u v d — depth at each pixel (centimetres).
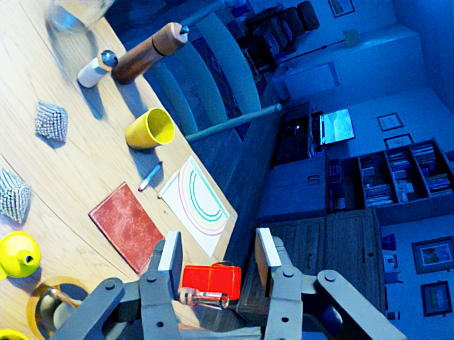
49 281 27.0
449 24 172.5
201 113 203.3
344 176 272.3
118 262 37.7
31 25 30.3
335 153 317.1
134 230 41.3
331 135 312.9
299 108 376.8
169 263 11.4
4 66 26.5
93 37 41.2
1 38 25.9
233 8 331.9
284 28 365.8
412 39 282.8
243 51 239.6
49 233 29.4
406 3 268.3
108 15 134.7
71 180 34.0
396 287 153.6
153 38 37.7
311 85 380.8
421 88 319.1
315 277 10.6
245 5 308.5
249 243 226.0
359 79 354.4
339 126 319.0
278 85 407.5
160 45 37.6
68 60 36.2
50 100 32.8
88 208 35.5
